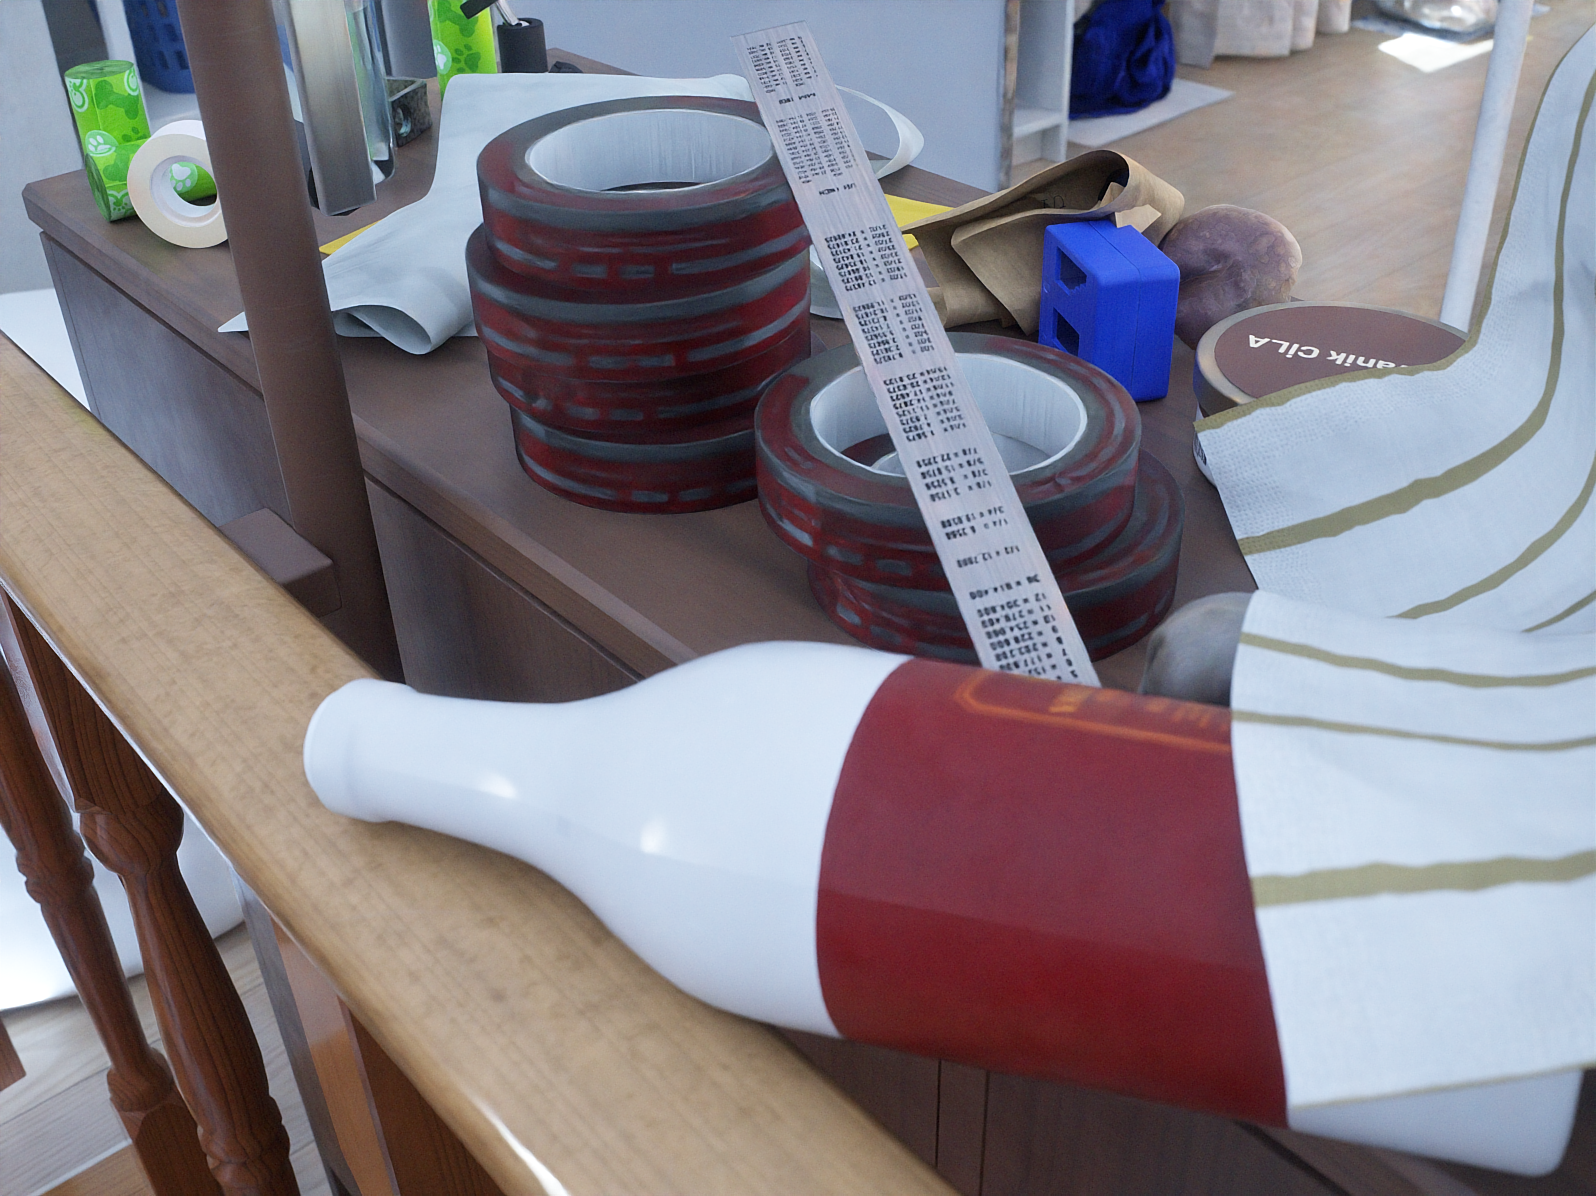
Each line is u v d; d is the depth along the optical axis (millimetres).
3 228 1968
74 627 491
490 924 375
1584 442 438
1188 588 478
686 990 340
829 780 310
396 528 588
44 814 980
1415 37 3884
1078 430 456
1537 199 463
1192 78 3642
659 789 324
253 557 540
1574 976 236
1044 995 292
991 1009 298
